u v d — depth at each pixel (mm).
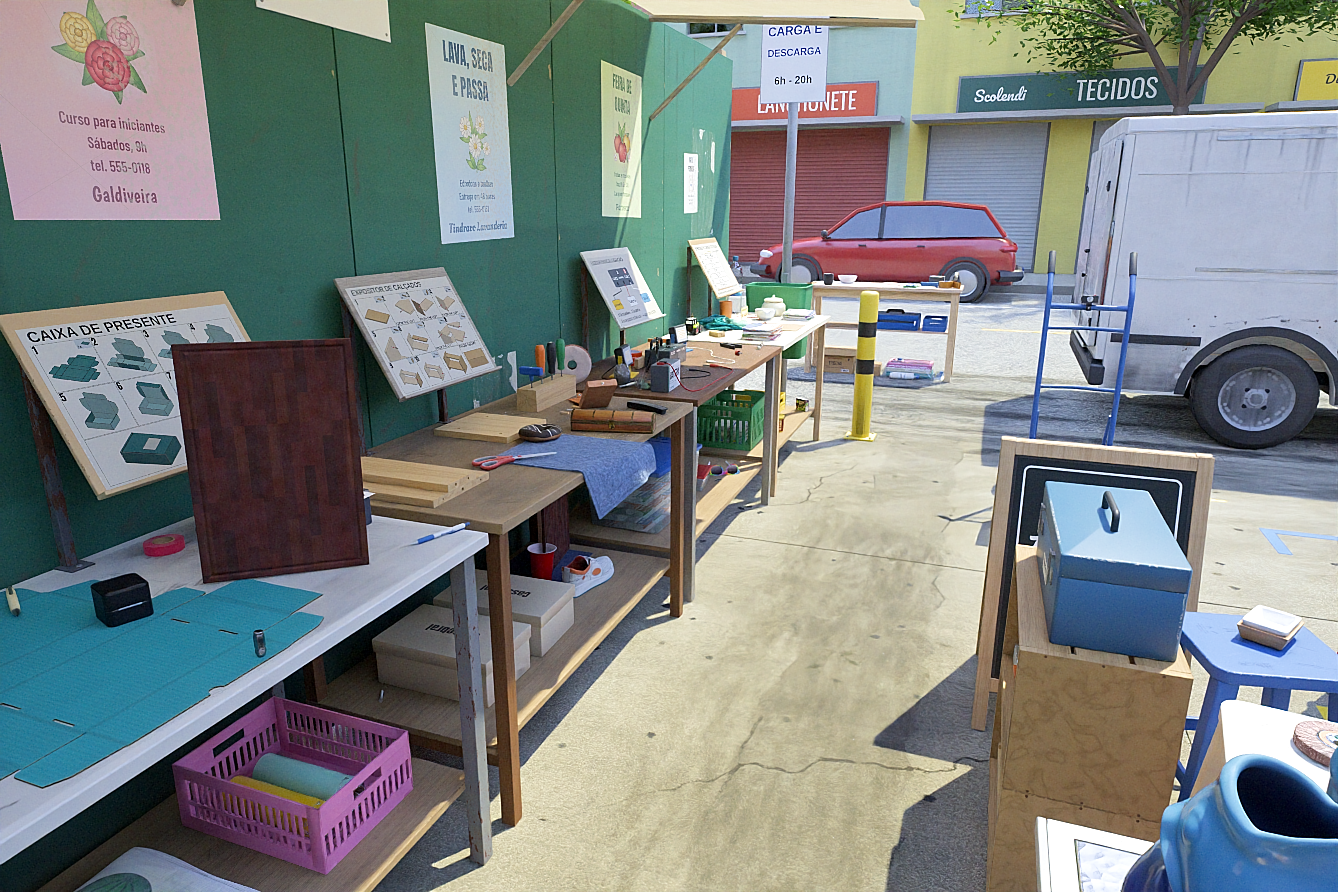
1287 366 4851
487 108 2694
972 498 4205
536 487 1972
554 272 3211
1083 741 1574
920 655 2735
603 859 1881
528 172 2964
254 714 1840
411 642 2156
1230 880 587
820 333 5051
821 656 2729
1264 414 4972
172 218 1709
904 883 1815
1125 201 4923
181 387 1372
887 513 3999
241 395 1405
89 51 1524
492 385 2885
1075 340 6245
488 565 1811
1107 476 2233
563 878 1827
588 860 1878
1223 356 4976
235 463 1427
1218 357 4996
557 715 2412
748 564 3429
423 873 1841
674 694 2516
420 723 2032
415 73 2356
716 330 4285
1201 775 1723
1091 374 5214
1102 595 1538
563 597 2418
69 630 1300
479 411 2700
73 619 1335
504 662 1863
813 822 1994
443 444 2326
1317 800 610
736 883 1814
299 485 1471
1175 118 4744
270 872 1577
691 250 4463
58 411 1399
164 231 1697
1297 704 2468
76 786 956
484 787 1828
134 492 1692
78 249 1542
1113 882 833
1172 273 4929
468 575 1685
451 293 2459
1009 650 2121
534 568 2734
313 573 1510
